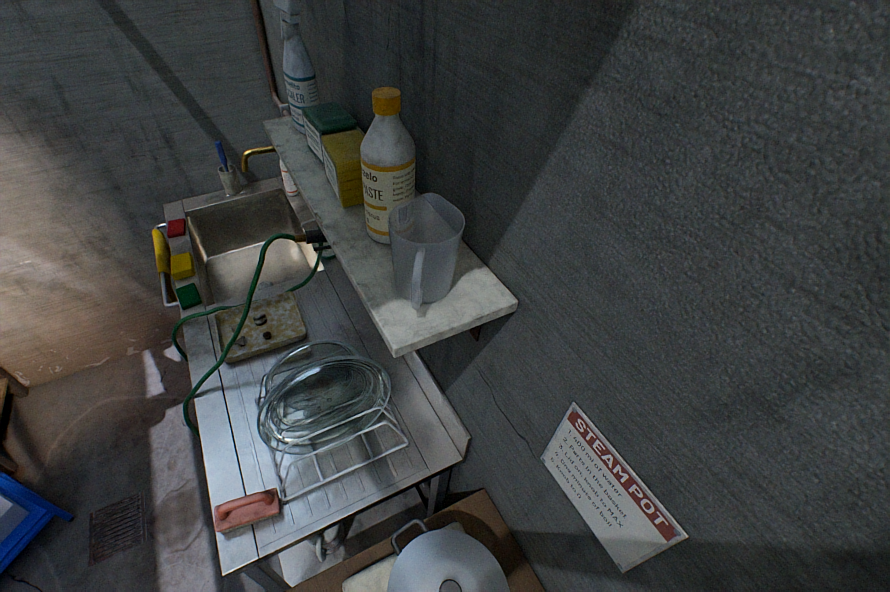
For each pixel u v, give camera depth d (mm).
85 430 2066
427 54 614
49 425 2088
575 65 389
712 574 437
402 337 559
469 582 685
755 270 306
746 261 309
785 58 253
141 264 2041
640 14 322
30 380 2211
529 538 849
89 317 2112
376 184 608
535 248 531
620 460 506
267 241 1061
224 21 1546
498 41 472
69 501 1841
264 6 1483
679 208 343
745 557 393
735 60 276
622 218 397
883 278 245
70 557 1694
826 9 231
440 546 726
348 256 671
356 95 935
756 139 279
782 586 368
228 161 1889
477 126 559
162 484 1884
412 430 1093
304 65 854
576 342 517
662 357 406
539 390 631
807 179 262
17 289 1872
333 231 716
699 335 363
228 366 1243
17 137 1517
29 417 2119
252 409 1146
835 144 245
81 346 2204
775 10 250
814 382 294
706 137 307
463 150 609
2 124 1475
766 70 263
